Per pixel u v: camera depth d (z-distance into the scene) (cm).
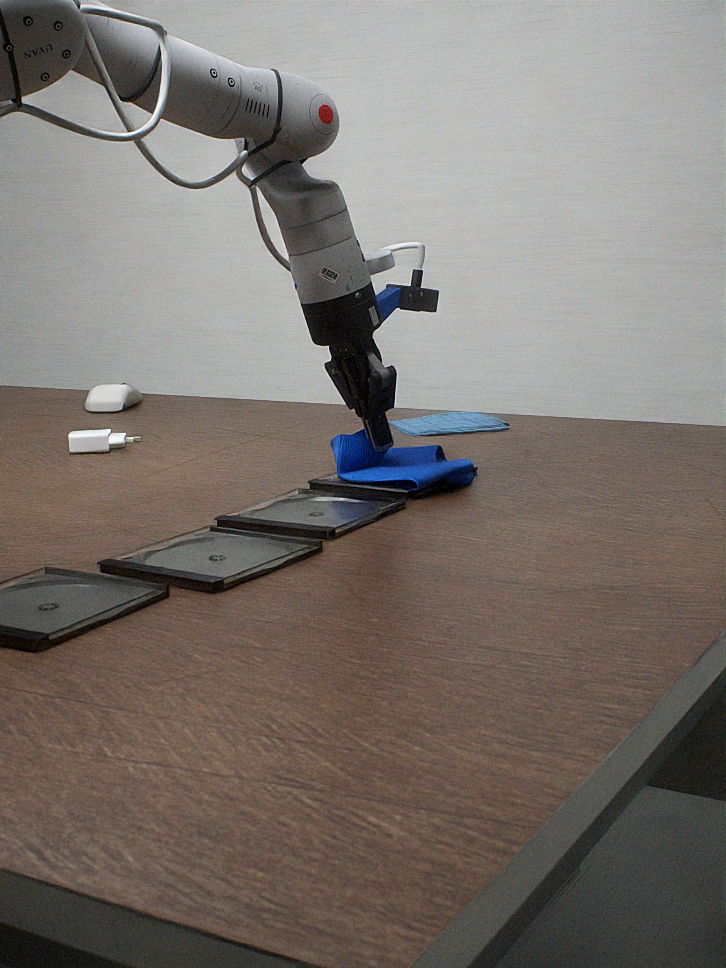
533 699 75.0
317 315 127.3
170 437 169.1
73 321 240.1
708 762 192.7
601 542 109.8
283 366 218.0
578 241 187.5
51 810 62.6
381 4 196.1
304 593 97.4
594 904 146.8
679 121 176.9
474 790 63.5
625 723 71.2
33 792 64.6
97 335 237.7
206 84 111.8
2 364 251.6
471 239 196.0
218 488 136.3
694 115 175.7
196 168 219.3
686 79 175.4
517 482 135.0
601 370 189.5
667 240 180.9
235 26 210.0
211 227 220.1
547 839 60.4
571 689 76.4
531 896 61.9
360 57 199.6
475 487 133.2
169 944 52.8
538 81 185.9
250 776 65.8
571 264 188.7
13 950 59.4
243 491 134.4
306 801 62.8
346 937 50.9
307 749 68.9
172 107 111.7
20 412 195.5
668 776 196.4
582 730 70.4
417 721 72.3
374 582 99.8
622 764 69.3
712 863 155.2
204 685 78.8
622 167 182.1
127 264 230.9
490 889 54.9
